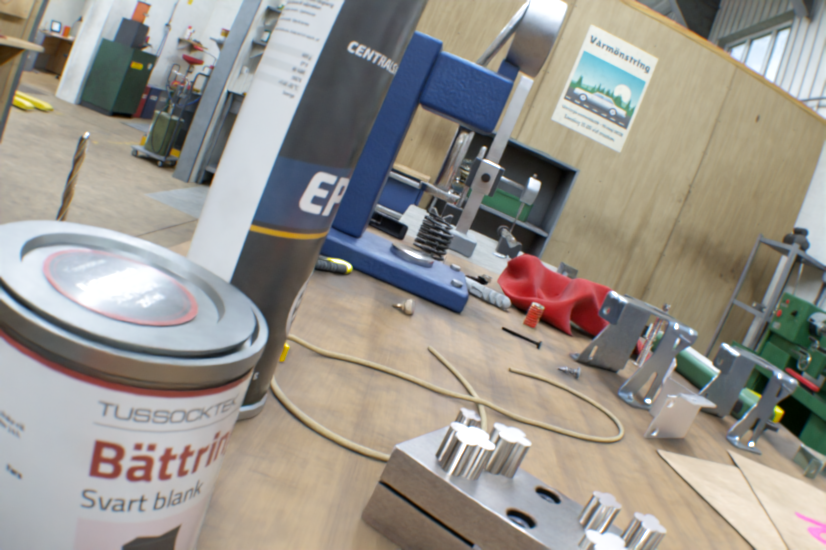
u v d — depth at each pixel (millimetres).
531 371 513
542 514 203
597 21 3685
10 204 2839
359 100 223
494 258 1345
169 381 108
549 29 562
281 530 192
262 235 225
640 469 384
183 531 131
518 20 641
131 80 7361
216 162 5870
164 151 5533
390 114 607
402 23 220
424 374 400
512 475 223
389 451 280
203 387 117
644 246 3938
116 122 7055
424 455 214
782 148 3756
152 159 5705
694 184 3844
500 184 3903
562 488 312
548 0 569
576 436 396
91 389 101
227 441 139
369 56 217
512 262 791
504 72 605
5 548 107
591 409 475
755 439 563
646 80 3737
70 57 7025
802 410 2838
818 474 566
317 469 239
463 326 565
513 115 1154
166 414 111
